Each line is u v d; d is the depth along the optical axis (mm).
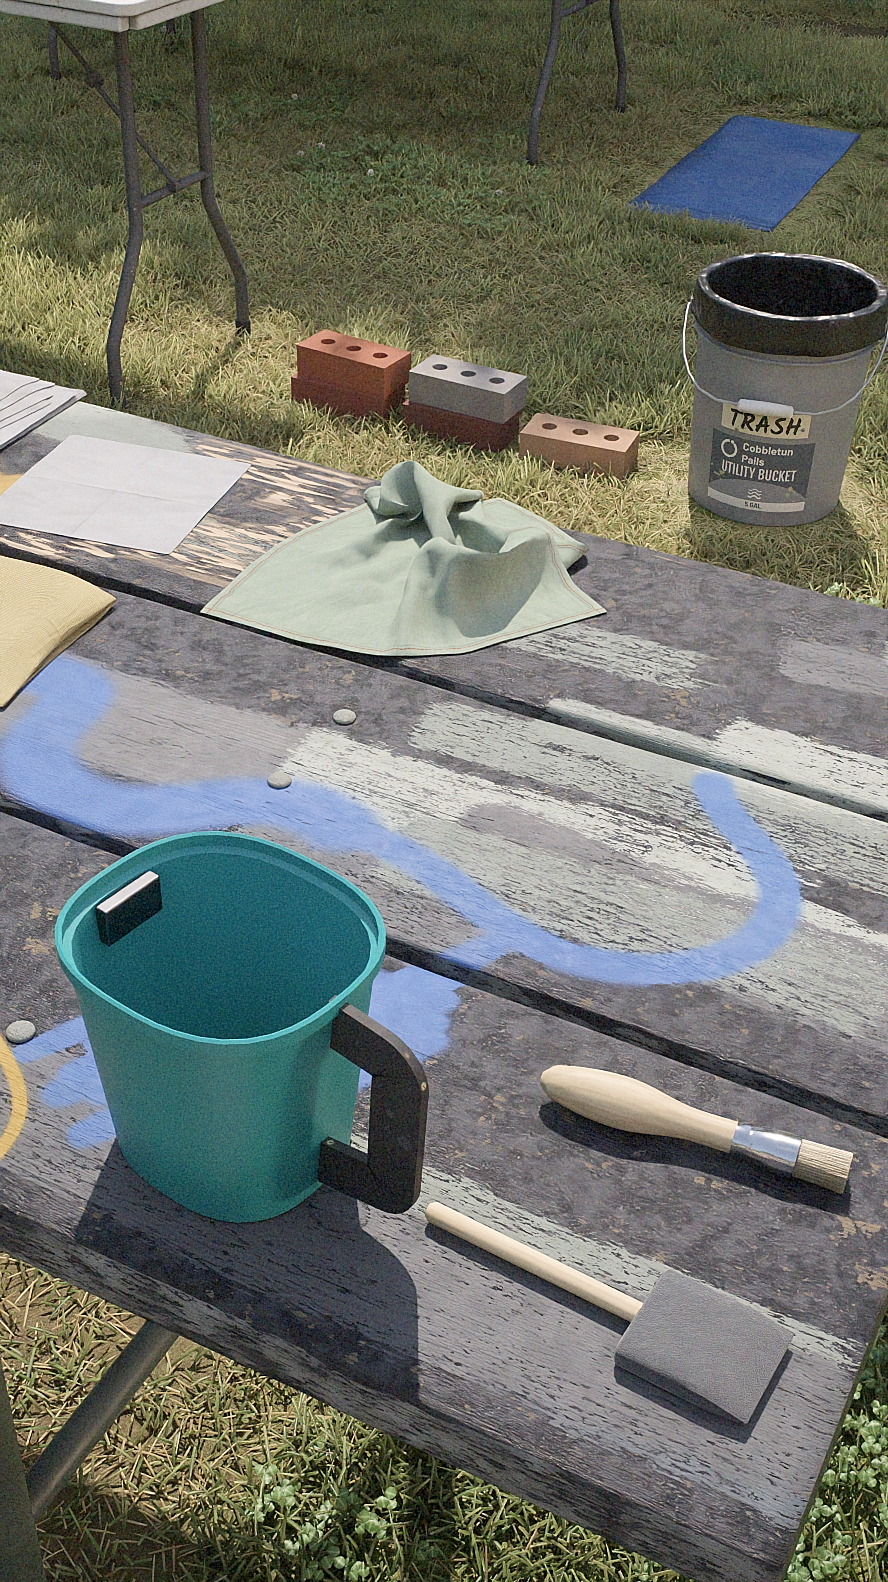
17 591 1214
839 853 1013
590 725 1121
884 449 3154
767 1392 722
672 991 915
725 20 5900
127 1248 772
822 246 3984
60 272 3794
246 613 1210
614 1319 749
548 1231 786
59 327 3459
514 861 999
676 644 1195
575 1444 700
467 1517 1461
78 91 4978
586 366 3429
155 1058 722
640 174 4515
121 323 3190
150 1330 1233
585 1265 771
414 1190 749
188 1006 844
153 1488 1510
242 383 3287
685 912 967
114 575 1251
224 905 820
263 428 3198
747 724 1119
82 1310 1648
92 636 1183
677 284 3836
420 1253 774
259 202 4227
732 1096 856
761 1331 733
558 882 985
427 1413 717
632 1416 711
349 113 4812
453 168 4351
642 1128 823
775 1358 726
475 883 983
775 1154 805
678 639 1200
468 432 3169
